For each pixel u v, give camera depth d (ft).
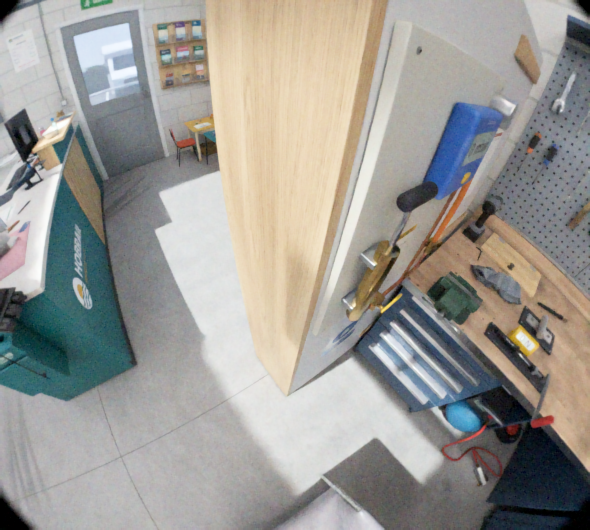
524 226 2.948
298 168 0.876
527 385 1.770
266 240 1.456
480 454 3.379
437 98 0.657
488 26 0.586
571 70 1.387
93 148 7.520
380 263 1.087
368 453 3.601
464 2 0.443
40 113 5.162
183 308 5.314
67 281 2.882
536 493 1.874
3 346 1.625
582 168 1.854
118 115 7.435
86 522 1.947
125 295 5.336
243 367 4.590
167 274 5.887
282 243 1.286
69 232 3.610
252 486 3.118
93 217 5.581
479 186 2.724
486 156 1.932
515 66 1.015
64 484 2.289
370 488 3.154
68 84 5.284
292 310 1.632
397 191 0.945
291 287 1.458
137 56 6.298
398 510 2.831
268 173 1.076
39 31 3.294
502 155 2.851
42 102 4.980
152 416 3.681
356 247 1.062
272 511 2.842
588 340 2.072
